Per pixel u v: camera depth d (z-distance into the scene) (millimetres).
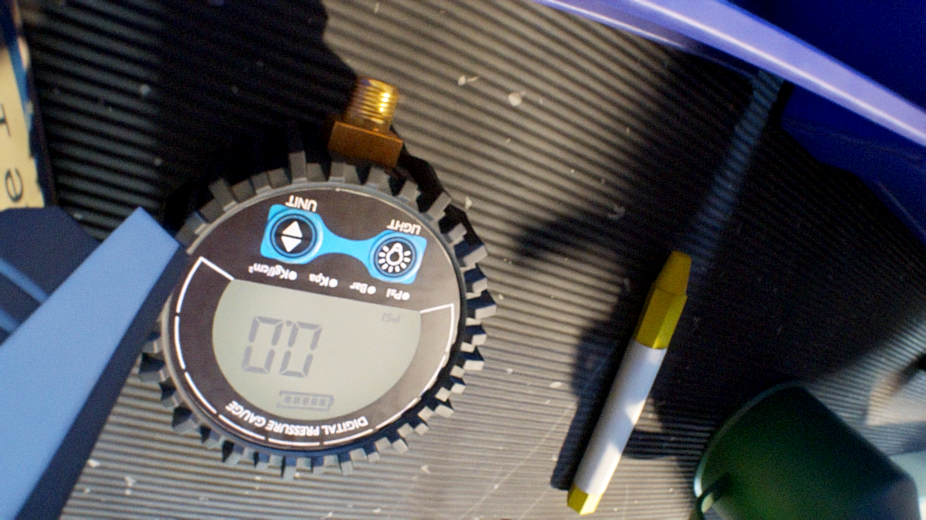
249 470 149
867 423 323
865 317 254
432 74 122
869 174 153
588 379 185
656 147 155
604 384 190
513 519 205
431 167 111
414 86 122
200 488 145
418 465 173
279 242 93
